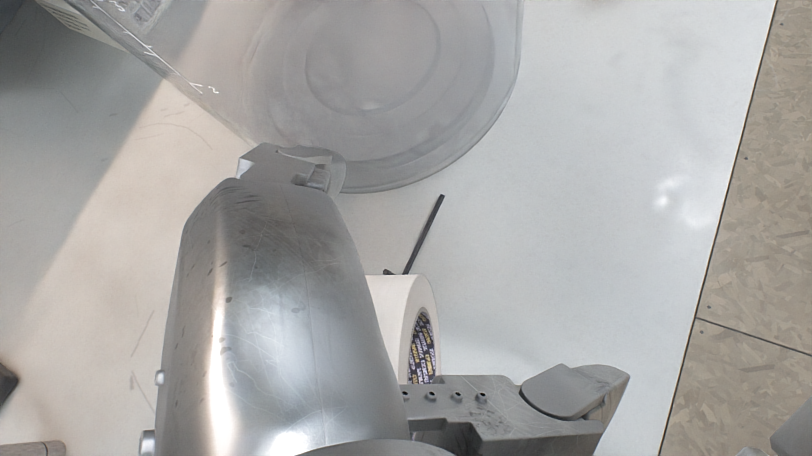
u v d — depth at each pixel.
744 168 1.197
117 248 0.424
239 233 0.094
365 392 0.080
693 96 0.352
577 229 0.339
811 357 1.035
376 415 0.077
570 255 0.334
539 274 0.334
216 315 0.081
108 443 0.365
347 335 0.086
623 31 0.383
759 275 1.110
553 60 0.388
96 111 0.488
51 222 0.452
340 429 0.072
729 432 1.024
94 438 0.369
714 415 1.040
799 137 1.192
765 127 1.219
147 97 0.479
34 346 0.410
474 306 0.337
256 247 0.092
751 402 1.033
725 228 1.161
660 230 0.326
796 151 1.183
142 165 0.450
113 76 0.500
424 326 0.299
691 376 1.074
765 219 1.147
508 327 0.327
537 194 0.354
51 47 0.539
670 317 0.307
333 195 0.204
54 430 0.379
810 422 0.061
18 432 0.385
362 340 0.088
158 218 0.425
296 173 0.148
